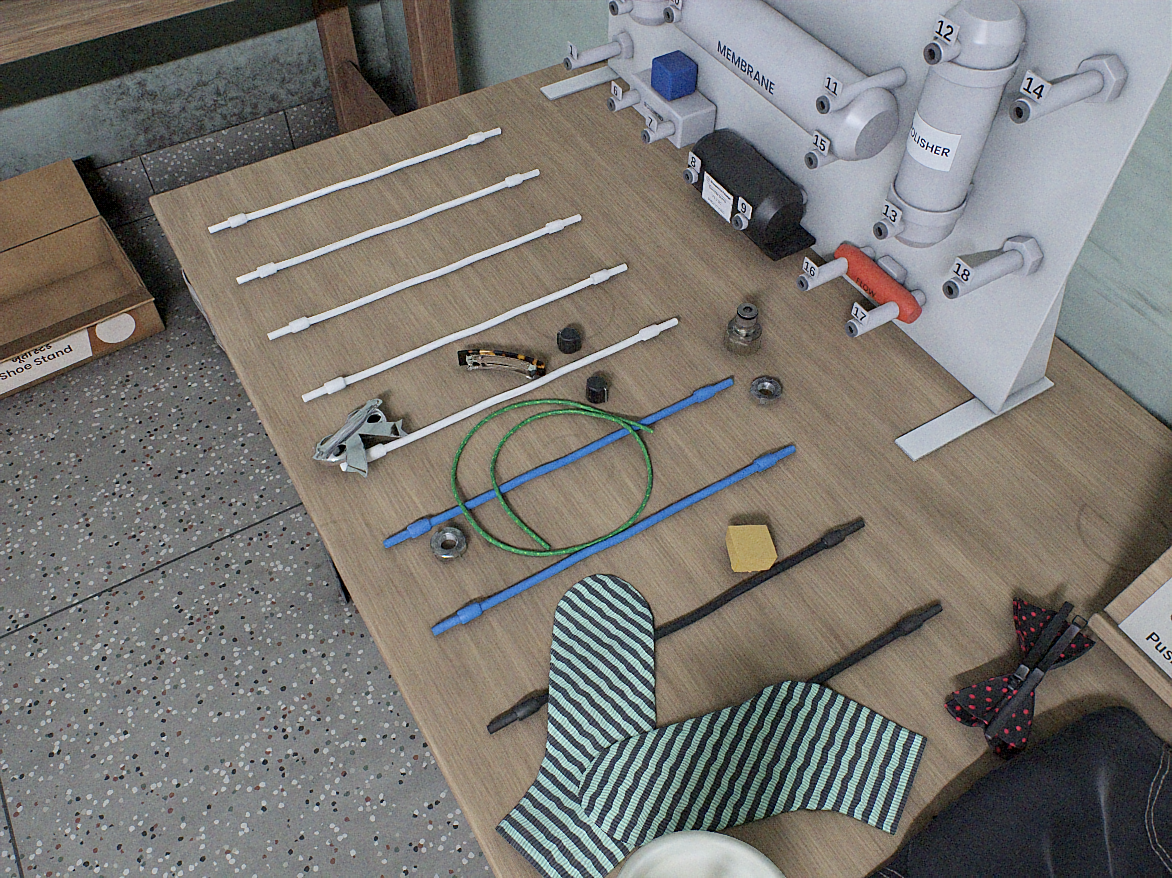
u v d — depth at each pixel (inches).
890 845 24.71
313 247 38.55
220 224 38.92
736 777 25.60
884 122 30.21
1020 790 24.29
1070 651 27.28
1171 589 26.65
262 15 83.20
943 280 32.64
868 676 27.50
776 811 25.13
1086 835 23.12
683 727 26.31
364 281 37.35
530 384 33.83
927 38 29.11
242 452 70.70
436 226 39.30
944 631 28.34
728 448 32.43
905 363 34.74
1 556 65.39
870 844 24.72
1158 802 24.80
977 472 31.81
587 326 35.87
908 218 29.38
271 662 60.71
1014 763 24.91
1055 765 24.26
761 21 32.40
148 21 53.37
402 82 91.50
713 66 38.91
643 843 24.59
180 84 83.63
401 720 58.42
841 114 29.97
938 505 31.03
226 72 84.96
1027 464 32.01
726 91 38.83
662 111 40.13
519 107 44.32
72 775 56.41
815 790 25.44
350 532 30.45
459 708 26.94
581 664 27.38
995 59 25.24
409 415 33.31
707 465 32.00
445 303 36.62
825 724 26.51
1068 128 26.23
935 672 27.57
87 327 69.24
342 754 57.16
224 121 87.89
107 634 61.88
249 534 66.43
